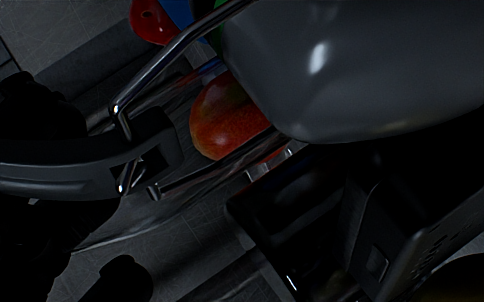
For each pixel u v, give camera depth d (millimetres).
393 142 322
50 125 306
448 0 204
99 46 922
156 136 214
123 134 206
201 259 1085
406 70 213
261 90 227
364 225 366
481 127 326
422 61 212
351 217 371
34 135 302
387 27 203
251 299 1170
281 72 214
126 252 1015
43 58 867
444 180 319
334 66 209
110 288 367
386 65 211
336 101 221
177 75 936
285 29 209
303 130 236
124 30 929
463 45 212
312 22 205
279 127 240
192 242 1064
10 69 878
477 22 209
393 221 325
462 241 438
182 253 1064
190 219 1045
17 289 339
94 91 928
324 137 244
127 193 223
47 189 220
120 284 367
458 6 205
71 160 210
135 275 370
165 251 1047
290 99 220
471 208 345
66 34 869
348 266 440
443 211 315
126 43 938
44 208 354
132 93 192
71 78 922
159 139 216
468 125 326
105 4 877
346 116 230
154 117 214
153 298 1073
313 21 204
